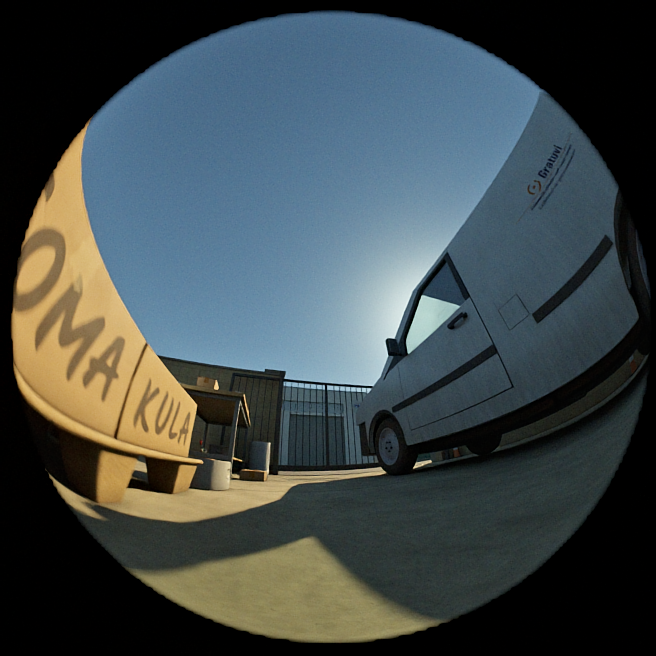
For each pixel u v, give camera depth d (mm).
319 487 1236
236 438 3284
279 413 3579
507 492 326
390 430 2154
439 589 80
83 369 185
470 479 695
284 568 159
